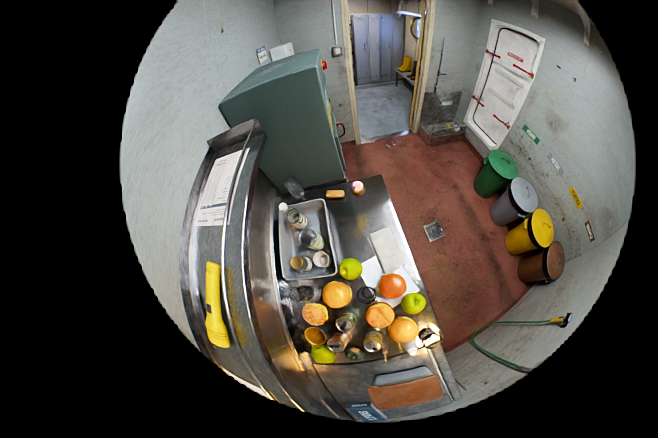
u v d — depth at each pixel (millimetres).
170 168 132
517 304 701
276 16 777
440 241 1427
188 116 197
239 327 76
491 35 1118
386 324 359
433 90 1949
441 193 1789
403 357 294
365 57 3220
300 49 1132
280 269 489
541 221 896
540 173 1092
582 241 417
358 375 217
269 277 414
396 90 3519
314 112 522
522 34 785
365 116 2797
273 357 130
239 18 322
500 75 1383
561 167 807
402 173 1987
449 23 1217
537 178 1139
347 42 1223
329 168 769
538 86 868
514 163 1388
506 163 1360
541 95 872
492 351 297
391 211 740
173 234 98
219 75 319
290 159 645
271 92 405
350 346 329
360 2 2387
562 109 674
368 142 2353
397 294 455
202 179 248
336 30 1103
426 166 2053
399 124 2633
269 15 652
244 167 280
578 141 561
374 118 2751
